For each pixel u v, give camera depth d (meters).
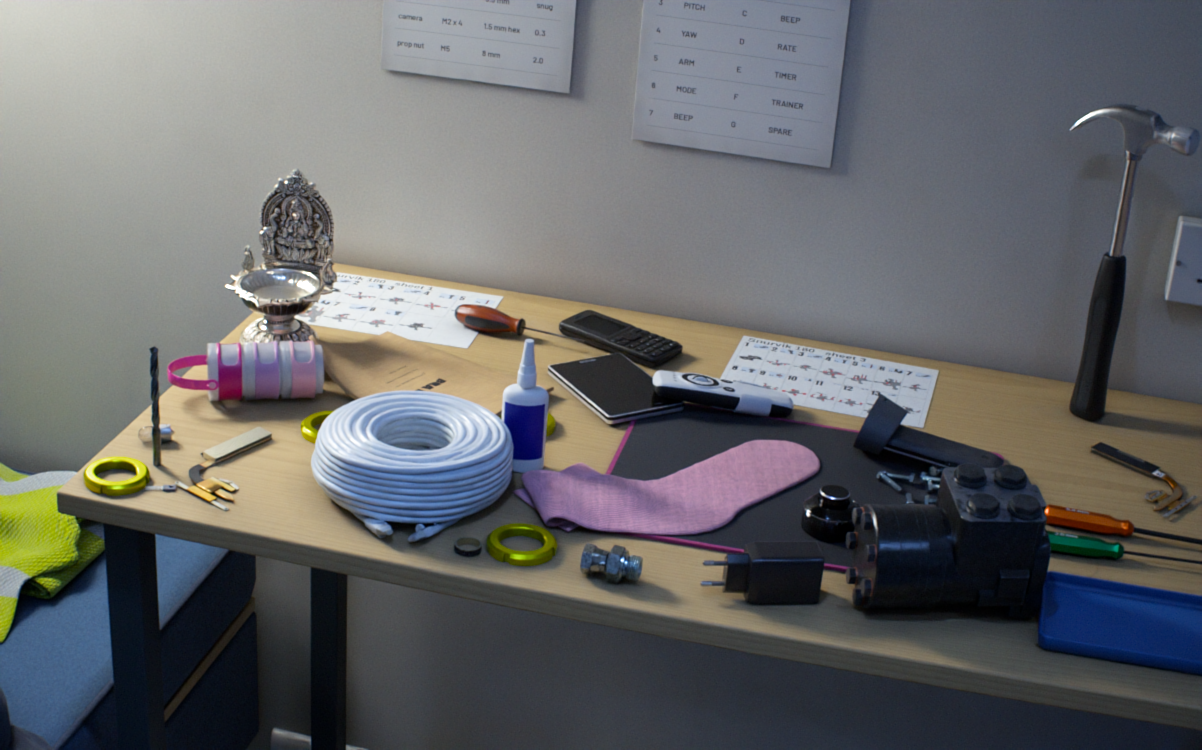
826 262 1.930
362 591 2.234
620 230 1.973
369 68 1.971
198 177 2.072
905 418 1.799
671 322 1.981
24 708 1.790
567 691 2.218
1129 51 1.767
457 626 2.220
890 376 1.890
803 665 2.124
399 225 2.034
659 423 1.743
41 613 1.953
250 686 2.271
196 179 2.074
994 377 1.909
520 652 2.212
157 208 2.101
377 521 1.517
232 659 2.195
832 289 1.940
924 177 1.869
